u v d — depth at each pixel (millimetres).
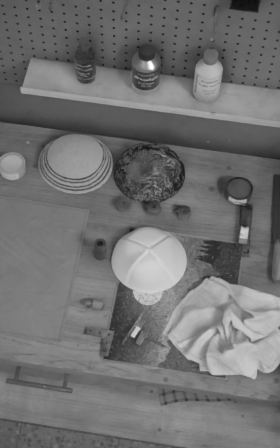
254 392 1822
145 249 1916
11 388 2530
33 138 2133
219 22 1709
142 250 1918
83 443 2613
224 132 2080
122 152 2115
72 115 2118
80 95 1838
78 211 2032
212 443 2457
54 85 1866
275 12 1659
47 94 1854
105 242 1925
